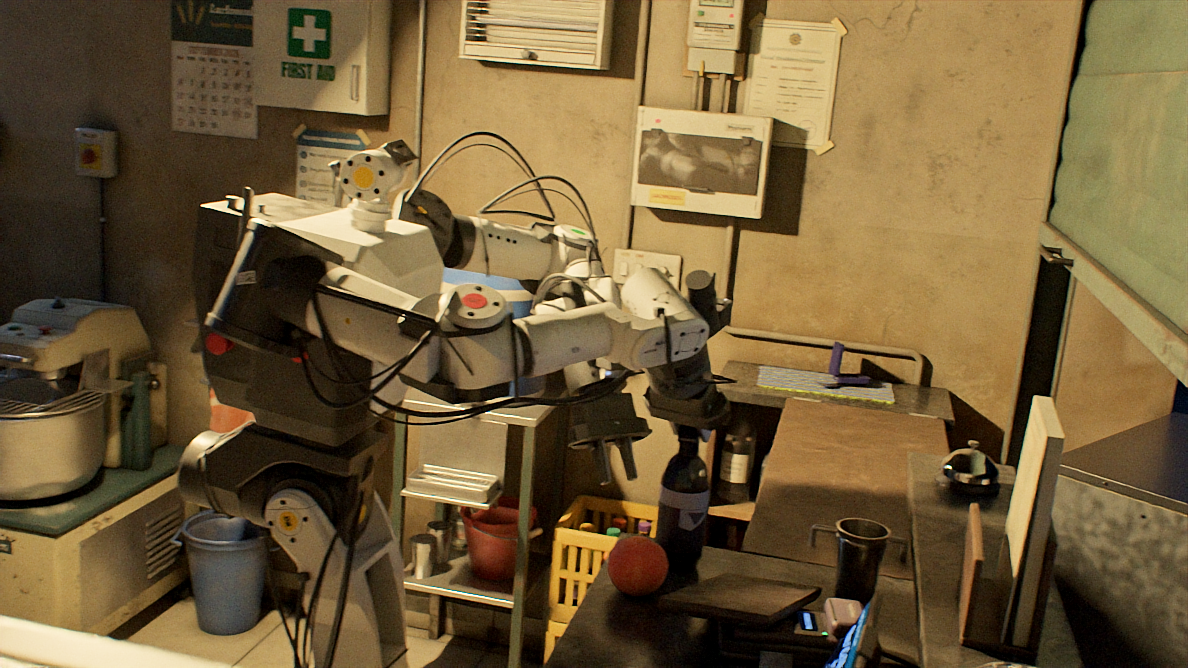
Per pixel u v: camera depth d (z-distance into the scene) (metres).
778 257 2.905
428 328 1.327
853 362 2.915
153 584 3.226
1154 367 2.465
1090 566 2.038
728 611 1.386
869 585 1.649
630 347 1.412
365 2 2.875
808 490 2.082
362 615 1.698
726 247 2.910
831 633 1.451
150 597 3.221
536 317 1.391
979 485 1.533
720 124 2.779
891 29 2.733
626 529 3.154
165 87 3.209
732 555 1.776
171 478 3.247
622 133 2.934
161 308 3.356
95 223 3.350
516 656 2.907
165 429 3.374
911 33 2.724
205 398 3.383
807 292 2.906
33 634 0.342
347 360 1.575
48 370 2.856
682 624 1.542
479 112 3.011
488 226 1.903
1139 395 2.484
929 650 1.100
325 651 1.748
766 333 2.931
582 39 2.897
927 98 2.745
